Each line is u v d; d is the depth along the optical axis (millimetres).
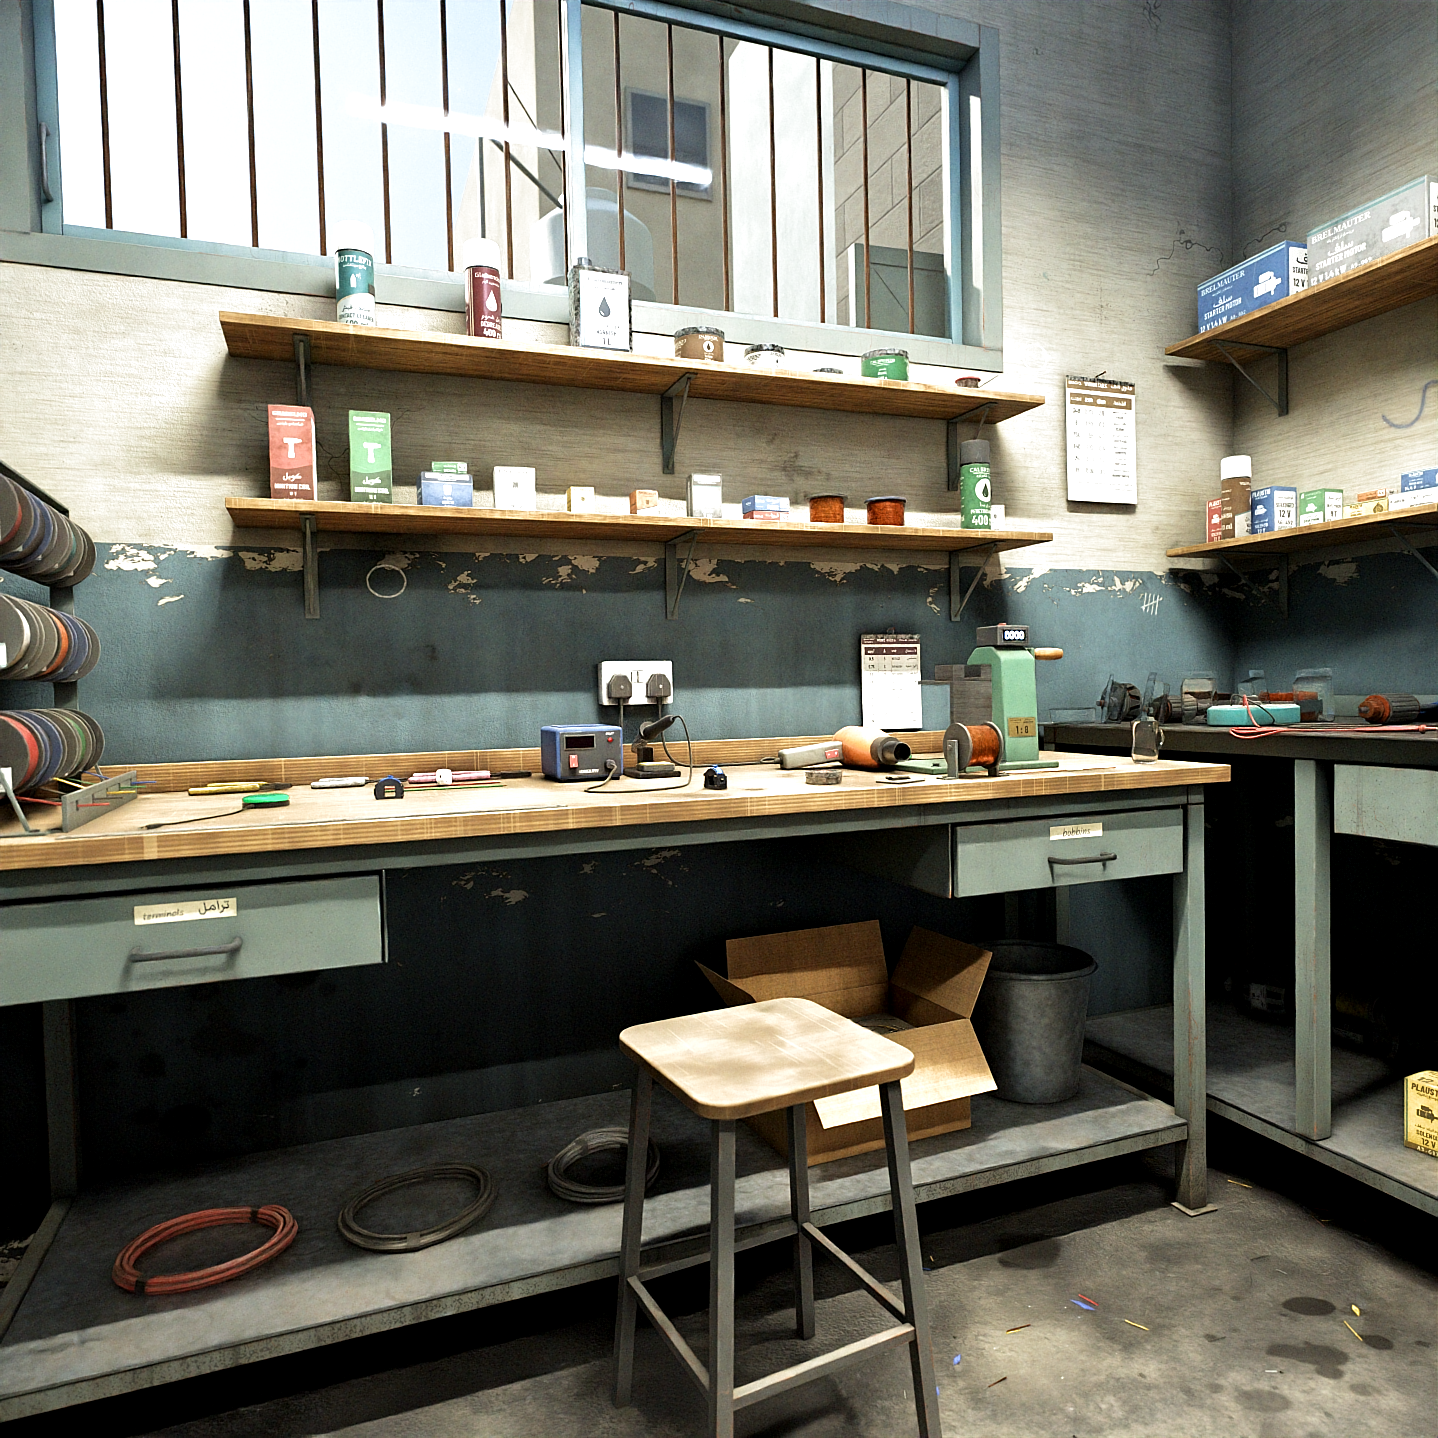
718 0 2128
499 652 1949
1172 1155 2053
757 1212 1541
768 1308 1577
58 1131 1643
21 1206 1684
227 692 1778
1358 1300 1563
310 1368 1460
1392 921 2266
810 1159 1683
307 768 1806
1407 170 2180
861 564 2231
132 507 1719
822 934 2009
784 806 1480
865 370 2111
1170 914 2580
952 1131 1805
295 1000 1830
